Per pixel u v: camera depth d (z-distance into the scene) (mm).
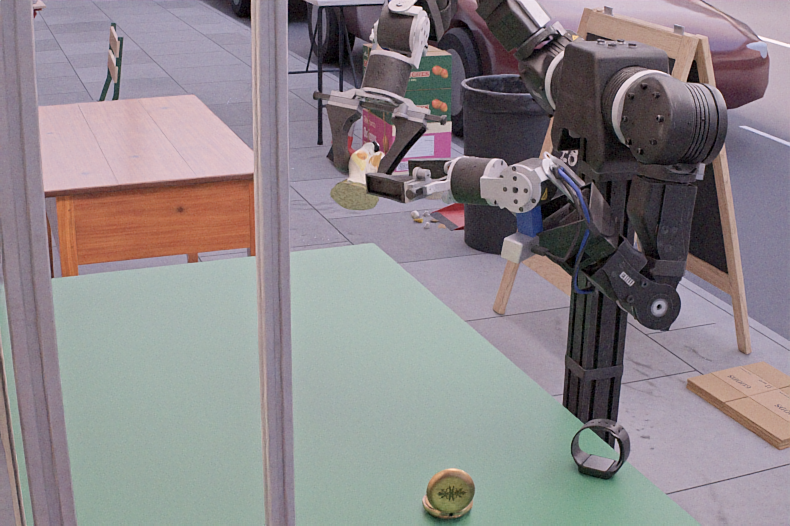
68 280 1974
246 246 2875
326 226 4842
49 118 3350
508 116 4329
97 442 1437
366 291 1945
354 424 1499
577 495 1333
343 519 1283
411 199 1394
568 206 1402
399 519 1285
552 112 1679
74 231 2714
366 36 8106
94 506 1293
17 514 912
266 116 792
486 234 4523
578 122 1532
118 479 1353
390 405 1552
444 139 5619
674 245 1413
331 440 1457
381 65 1503
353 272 2030
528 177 1362
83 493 1319
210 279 1989
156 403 1544
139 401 1549
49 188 2659
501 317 3934
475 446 1446
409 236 4731
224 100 7187
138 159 2907
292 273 2022
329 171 5646
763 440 3100
